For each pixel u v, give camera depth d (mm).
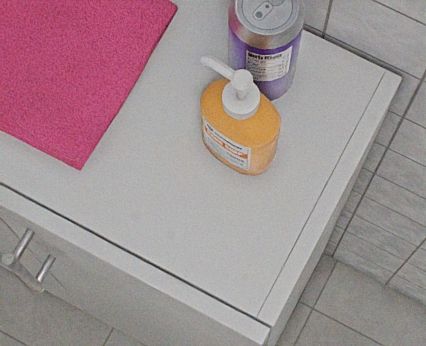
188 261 925
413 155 1158
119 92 963
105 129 948
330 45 986
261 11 828
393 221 1423
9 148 957
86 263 1020
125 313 1322
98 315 1610
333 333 1761
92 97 960
